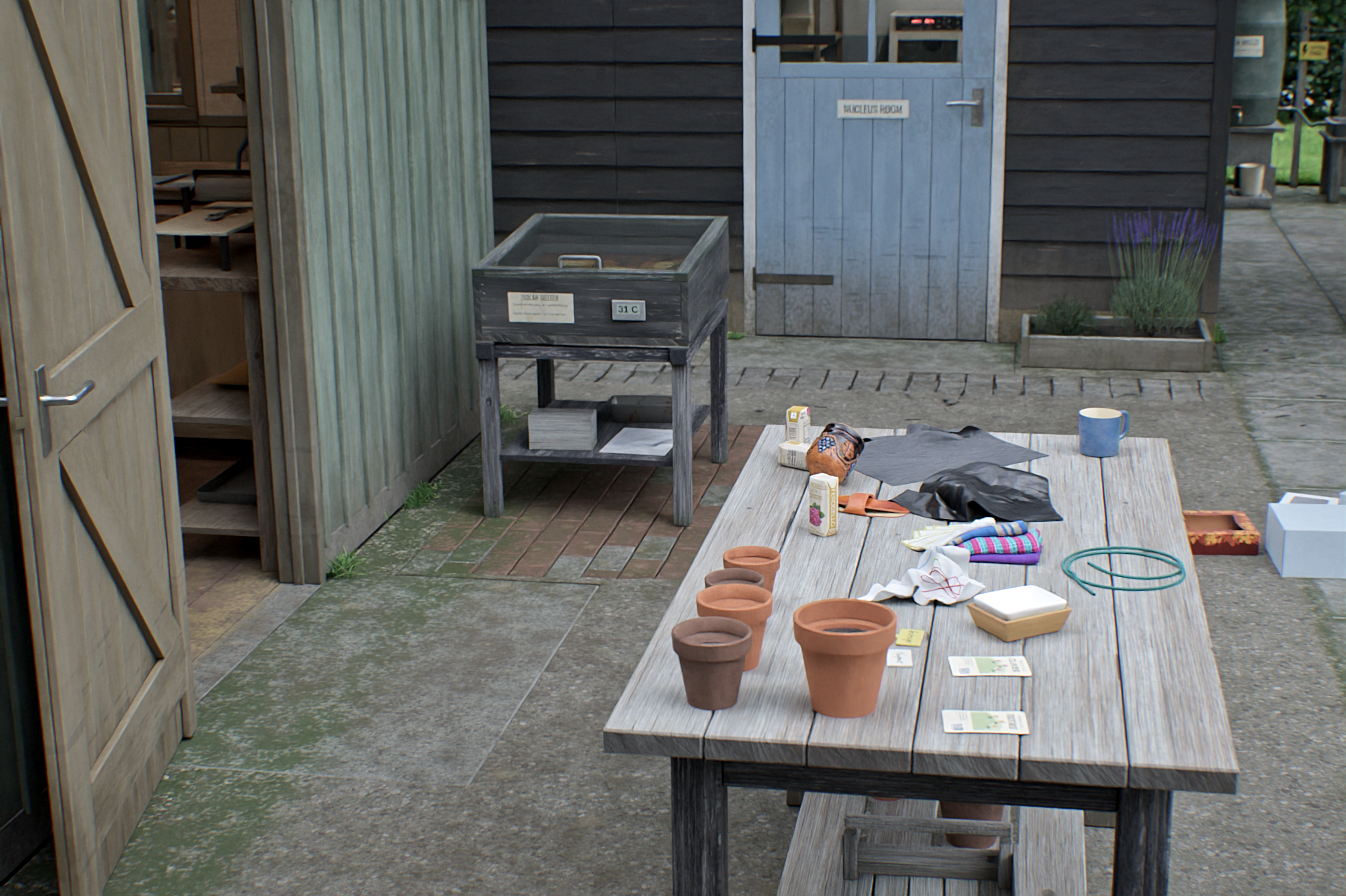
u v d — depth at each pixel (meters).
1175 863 3.865
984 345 8.375
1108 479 3.691
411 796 4.201
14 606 3.848
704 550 3.316
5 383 3.485
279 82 5.151
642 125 8.454
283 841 4.006
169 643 4.301
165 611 4.270
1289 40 16.436
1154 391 7.577
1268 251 10.509
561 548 5.807
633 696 2.709
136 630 4.088
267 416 5.511
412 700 4.709
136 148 4.132
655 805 4.144
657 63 8.383
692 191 8.492
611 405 6.385
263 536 5.613
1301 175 12.887
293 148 5.197
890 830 3.469
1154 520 3.444
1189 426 7.052
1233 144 12.154
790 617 3.001
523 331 5.926
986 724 2.591
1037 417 7.203
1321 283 9.623
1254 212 11.796
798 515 3.499
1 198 3.236
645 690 2.729
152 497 4.248
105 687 3.839
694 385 7.750
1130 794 2.616
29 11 3.391
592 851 3.946
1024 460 3.818
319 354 5.447
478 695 4.733
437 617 5.256
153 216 4.223
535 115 8.531
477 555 5.753
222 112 7.074
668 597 5.386
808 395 7.569
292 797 4.204
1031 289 8.343
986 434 3.987
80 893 3.577
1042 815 3.518
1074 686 2.724
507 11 8.432
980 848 3.392
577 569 5.627
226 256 5.470
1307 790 4.173
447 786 4.247
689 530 5.960
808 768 2.707
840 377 7.877
